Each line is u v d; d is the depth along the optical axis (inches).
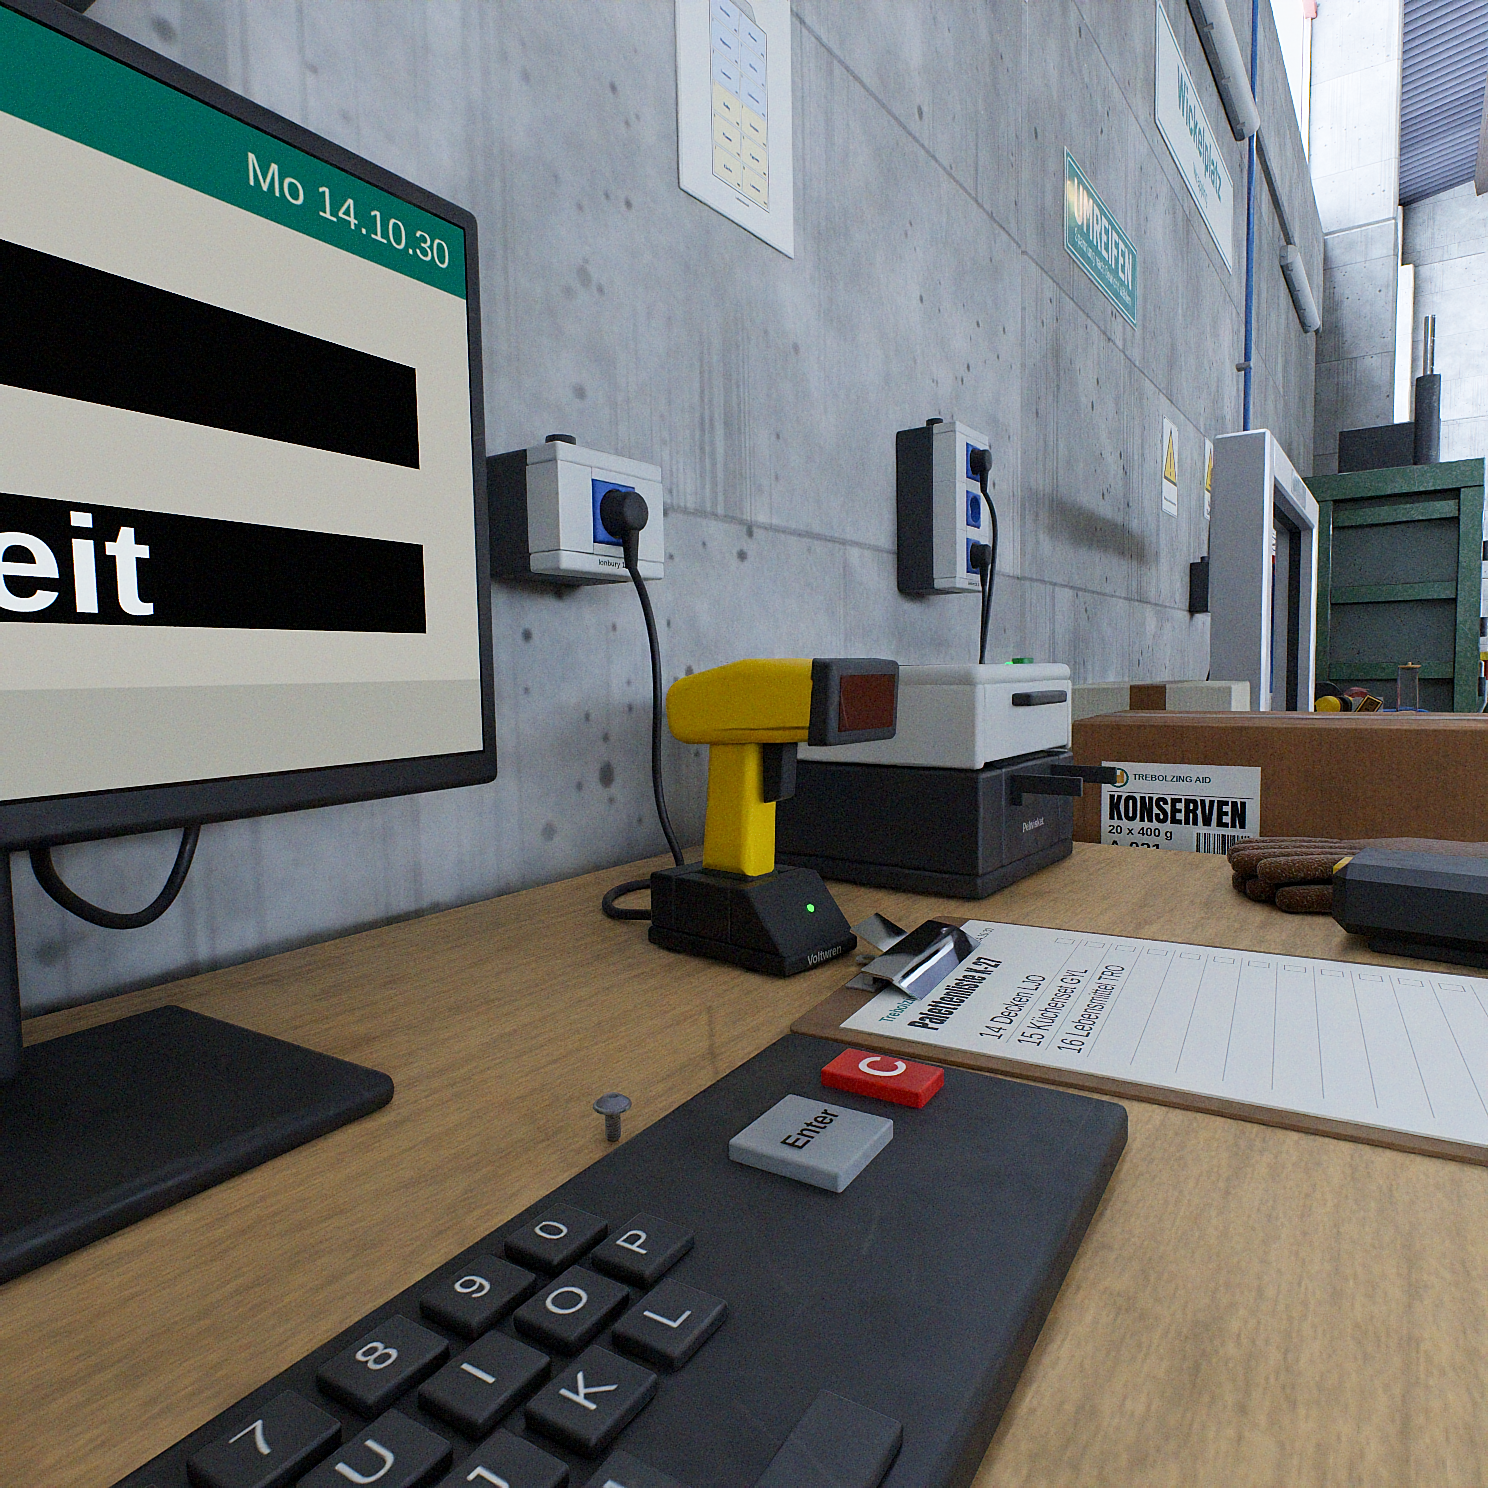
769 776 21.79
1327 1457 8.07
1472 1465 7.97
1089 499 87.43
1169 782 38.56
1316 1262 10.69
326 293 17.21
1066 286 80.33
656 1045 17.22
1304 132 255.35
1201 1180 12.42
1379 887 21.40
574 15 33.84
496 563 30.57
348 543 17.67
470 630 20.20
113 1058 15.68
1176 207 114.00
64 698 13.83
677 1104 14.86
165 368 14.89
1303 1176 12.47
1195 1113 14.26
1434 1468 7.95
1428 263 530.56
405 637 18.81
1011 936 23.15
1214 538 67.66
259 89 24.85
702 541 40.61
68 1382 9.20
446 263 19.46
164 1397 8.98
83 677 14.03
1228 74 130.10
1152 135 103.43
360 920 27.85
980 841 26.77
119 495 14.39
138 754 14.69
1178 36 112.56
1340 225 253.62
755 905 20.99
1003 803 27.95
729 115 41.12
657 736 30.29
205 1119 13.45
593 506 29.97
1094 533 89.04
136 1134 13.04
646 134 37.08
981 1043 16.63
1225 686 50.39
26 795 13.46
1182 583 122.41
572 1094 15.28
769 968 20.72
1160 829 38.87
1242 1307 9.97
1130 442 99.05
